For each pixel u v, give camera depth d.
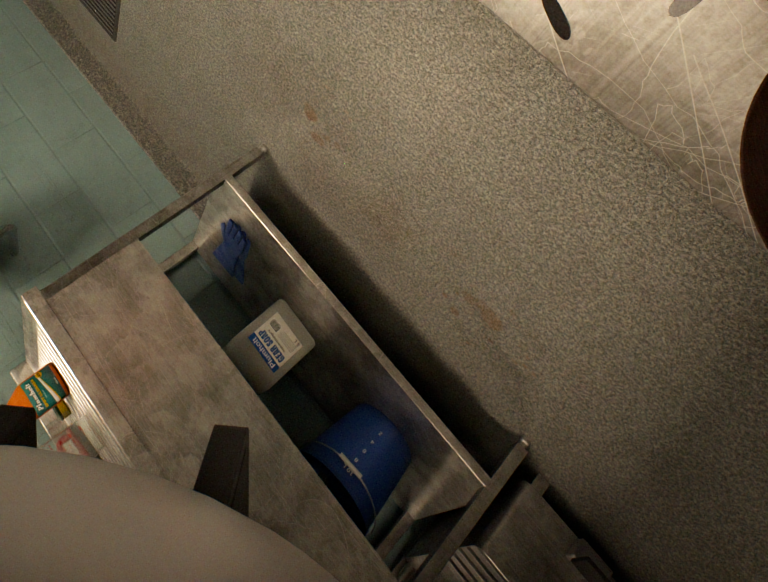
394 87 1.811
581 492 1.936
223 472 0.077
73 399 2.029
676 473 1.649
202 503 0.057
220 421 1.846
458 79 1.638
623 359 1.622
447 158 1.776
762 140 0.279
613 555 1.948
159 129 3.016
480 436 2.187
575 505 1.980
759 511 1.517
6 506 0.051
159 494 0.056
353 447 2.066
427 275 2.042
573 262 1.612
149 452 1.768
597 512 1.922
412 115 1.805
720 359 1.430
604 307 1.599
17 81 3.043
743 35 0.309
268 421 1.872
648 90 0.352
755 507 1.521
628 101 0.363
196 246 2.710
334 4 1.848
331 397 2.390
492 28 1.505
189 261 2.731
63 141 2.920
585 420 1.803
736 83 0.320
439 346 2.147
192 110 2.711
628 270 1.507
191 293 2.658
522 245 1.709
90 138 2.956
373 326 2.386
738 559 1.618
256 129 2.414
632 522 1.833
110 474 0.057
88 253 2.663
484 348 1.988
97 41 3.114
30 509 0.050
